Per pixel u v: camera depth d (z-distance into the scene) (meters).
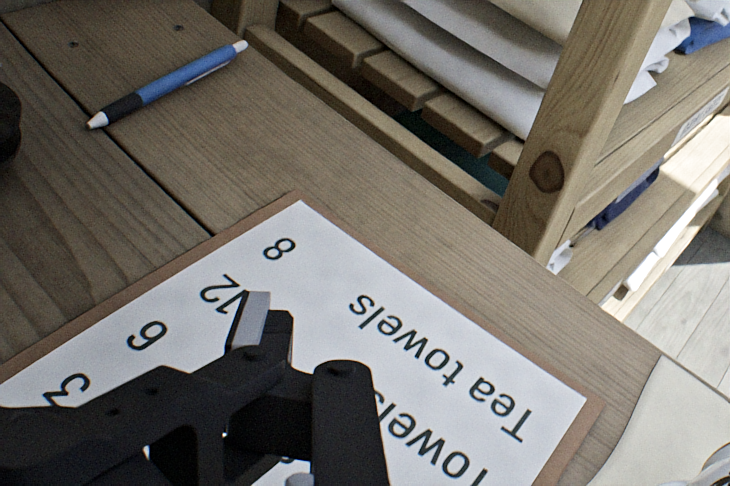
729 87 0.919
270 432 0.139
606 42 0.454
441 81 0.626
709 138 1.546
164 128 0.433
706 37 0.948
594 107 0.474
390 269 0.411
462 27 0.612
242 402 0.130
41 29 0.456
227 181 0.420
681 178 1.370
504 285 0.443
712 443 0.402
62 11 0.480
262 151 0.453
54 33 0.459
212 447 0.122
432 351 0.377
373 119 0.588
